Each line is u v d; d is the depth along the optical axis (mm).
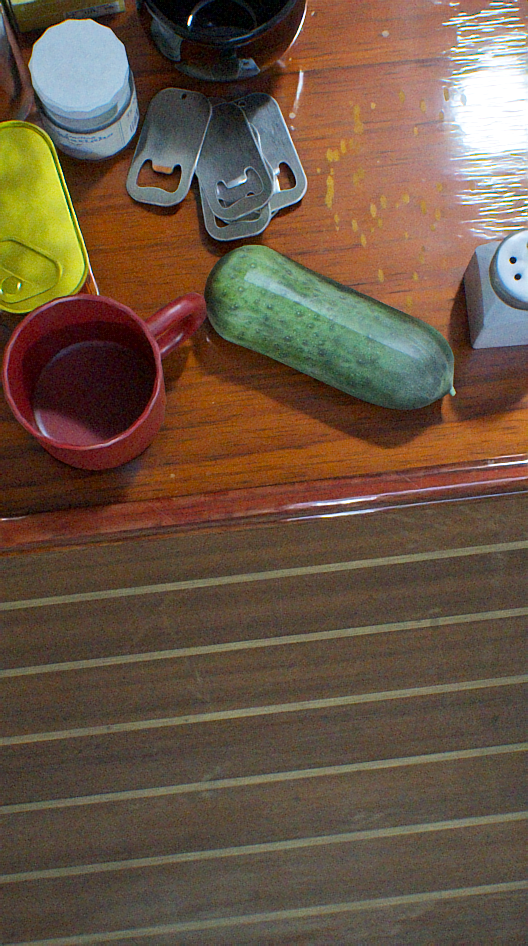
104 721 1687
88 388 977
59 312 912
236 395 981
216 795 1678
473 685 1695
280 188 998
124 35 1009
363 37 1010
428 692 1694
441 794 1680
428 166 1000
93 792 1677
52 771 1680
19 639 1697
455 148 1002
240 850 1671
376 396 946
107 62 916
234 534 1713
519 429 980
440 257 993
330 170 999
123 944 1658
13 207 912
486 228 995
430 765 1684
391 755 1685
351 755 1685
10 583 1705
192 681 1693
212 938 1659
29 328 904
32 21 996
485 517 1718
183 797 1678
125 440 896
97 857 1669
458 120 1004
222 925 1661
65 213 912
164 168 991
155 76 1006
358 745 1686
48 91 914
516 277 990
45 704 1689
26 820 1673
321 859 1671
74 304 904
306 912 1664
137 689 1691
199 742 1685
